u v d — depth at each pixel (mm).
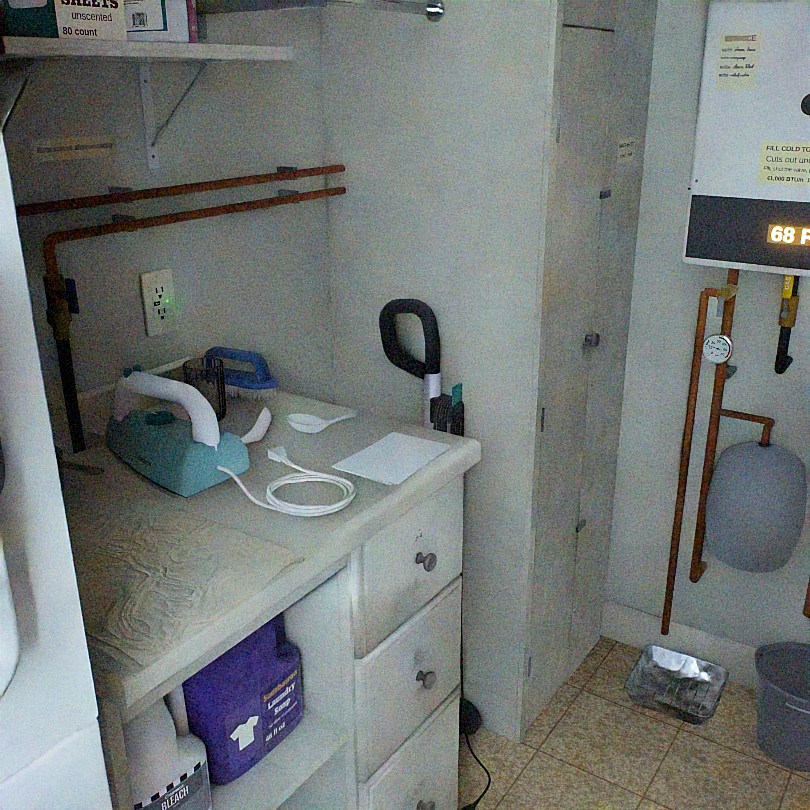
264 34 1604
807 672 2009
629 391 2129
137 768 1021
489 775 1893
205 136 1534
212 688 1138
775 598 2075
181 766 1073
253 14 1572
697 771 1909
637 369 2100
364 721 1289
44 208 1238
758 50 1506
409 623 1348
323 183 1825
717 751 1966
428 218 1707
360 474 1254
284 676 1246
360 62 1688
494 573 1881
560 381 1772
